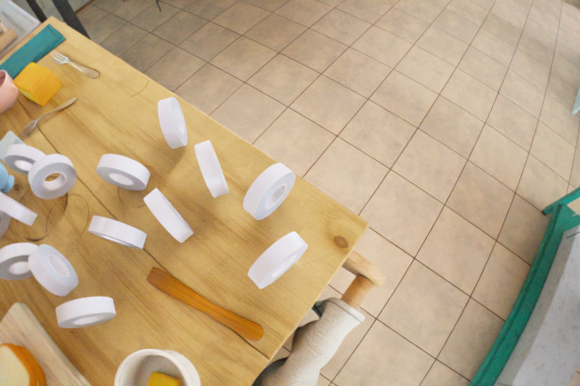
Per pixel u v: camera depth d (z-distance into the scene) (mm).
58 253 359
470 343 1092
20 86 457
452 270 1218
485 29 1877
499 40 1830
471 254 1243
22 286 359
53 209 408
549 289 971
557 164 1422
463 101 1586
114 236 323
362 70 1672
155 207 330
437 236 1281
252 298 359
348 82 1634
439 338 1108
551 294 938
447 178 1393
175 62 1732
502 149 1459
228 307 355
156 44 1814
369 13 1901
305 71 1670
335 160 1437
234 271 373
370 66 1686
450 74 1670
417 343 1105
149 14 1968
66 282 327
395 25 1850
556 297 913
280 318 349
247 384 319
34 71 471
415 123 1521
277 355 1103
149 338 338
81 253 381
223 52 1751
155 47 1802
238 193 415
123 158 362
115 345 333
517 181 1382
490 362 940
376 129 1506
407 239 1279
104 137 458
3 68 553
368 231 1297
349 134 1495
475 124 1522
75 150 450
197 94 1618
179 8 1978
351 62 1698
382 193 1367
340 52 1734
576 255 972
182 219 377
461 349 1084
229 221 399
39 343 311
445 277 1208
